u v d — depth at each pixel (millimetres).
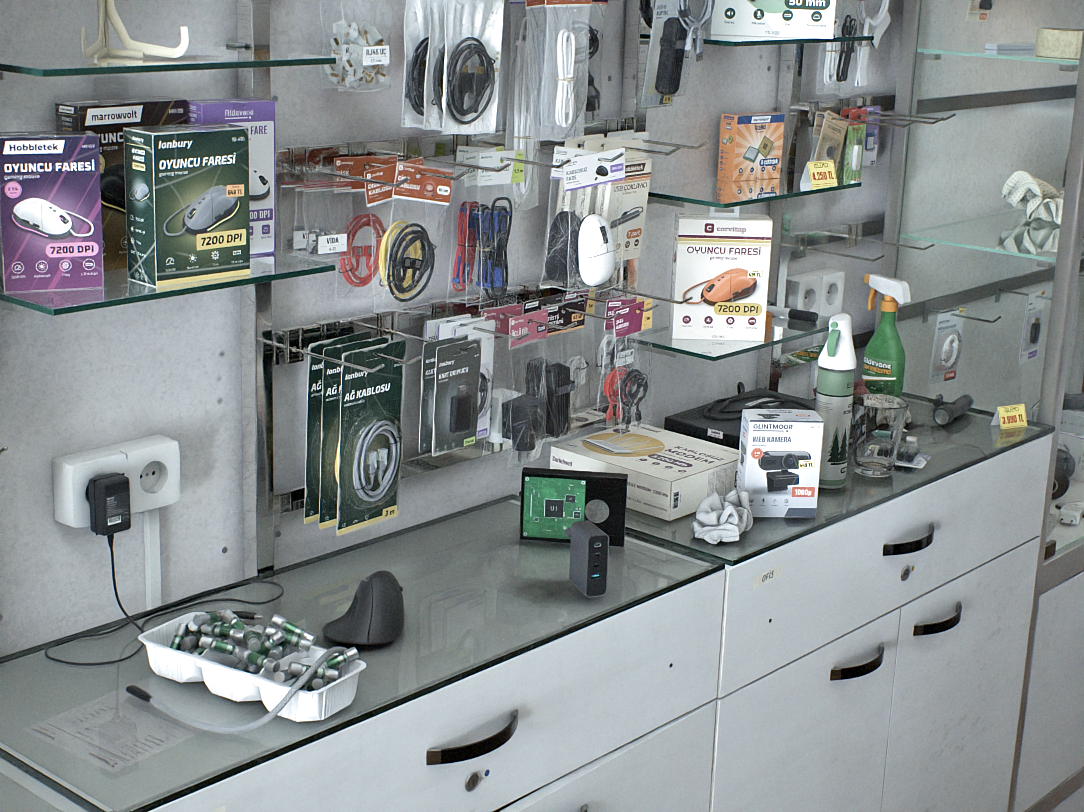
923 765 2959
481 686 2011
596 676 2181
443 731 1976
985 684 3085
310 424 2253
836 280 3168
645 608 2232
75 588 2075
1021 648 3173
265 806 1784
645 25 2620
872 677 2748
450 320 2418
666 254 2830
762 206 3011
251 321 2166
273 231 2078
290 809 1813
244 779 1753
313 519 2301
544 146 2548
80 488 2000
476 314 2481
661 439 2689
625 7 2622
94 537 2081
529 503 2388
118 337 2047
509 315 2465
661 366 2884
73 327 1997
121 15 1959
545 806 2130
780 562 2458
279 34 2134
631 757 2265
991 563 2998
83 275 1849
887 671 2783
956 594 2917
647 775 2306
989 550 2980
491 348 2422
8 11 1852
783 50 2949
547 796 2129
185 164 1866
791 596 2502
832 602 2598
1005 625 3097
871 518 2635
